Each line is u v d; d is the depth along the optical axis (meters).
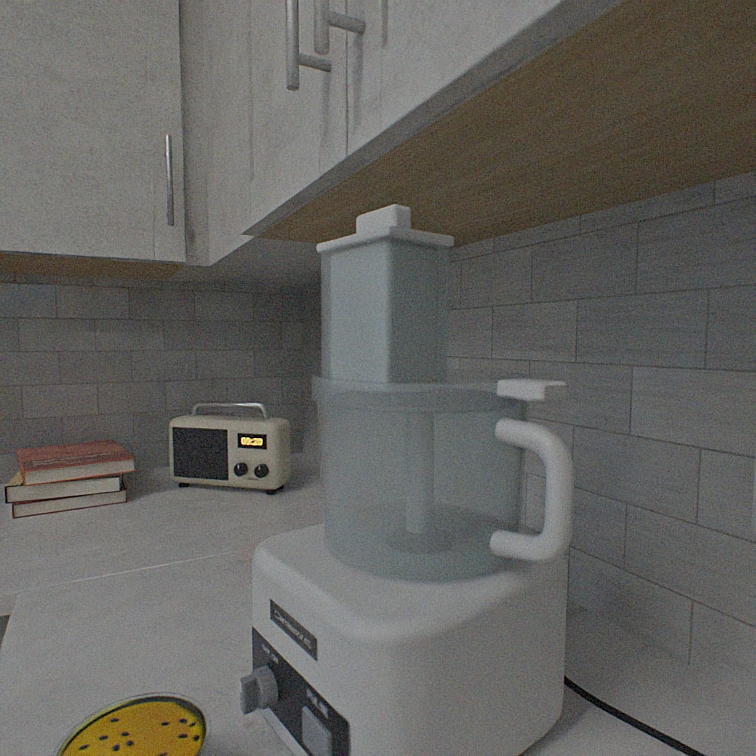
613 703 0.469
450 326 0.854
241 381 1.407
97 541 0.844
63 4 0.898
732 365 0.477
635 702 0.470
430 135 0.377
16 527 0.906
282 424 1.101
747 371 0.467
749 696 0.475
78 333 1.224
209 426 1.105
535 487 0.700
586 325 0.618
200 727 0.366
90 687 0.490
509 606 0.373
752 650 0.472
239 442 1.088
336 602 0.351
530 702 0.397
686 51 0.267
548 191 0.519
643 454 0.559
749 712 0.457
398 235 0.359
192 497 1.078
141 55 0.958
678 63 0.278
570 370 0.641
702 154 0.415
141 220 0.978
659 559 0.547
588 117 0.346
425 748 0.330
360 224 0.415
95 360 1.244
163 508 1.008
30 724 0.443
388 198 0.545
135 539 0.852
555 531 0.338
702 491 0.506
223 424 1.099
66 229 0.919
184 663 0.526
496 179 0.480
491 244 0.759
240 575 0.722
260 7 0.639
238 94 0.724
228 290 1.374
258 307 1.414
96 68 0.927
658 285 0.537
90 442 1.212
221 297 1.367
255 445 1.079
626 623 0.585
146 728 0.365
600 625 0.596
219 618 0.611
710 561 0.501
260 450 1.078
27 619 0.609
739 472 0.476
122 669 0.517
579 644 0.559
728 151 0.409
